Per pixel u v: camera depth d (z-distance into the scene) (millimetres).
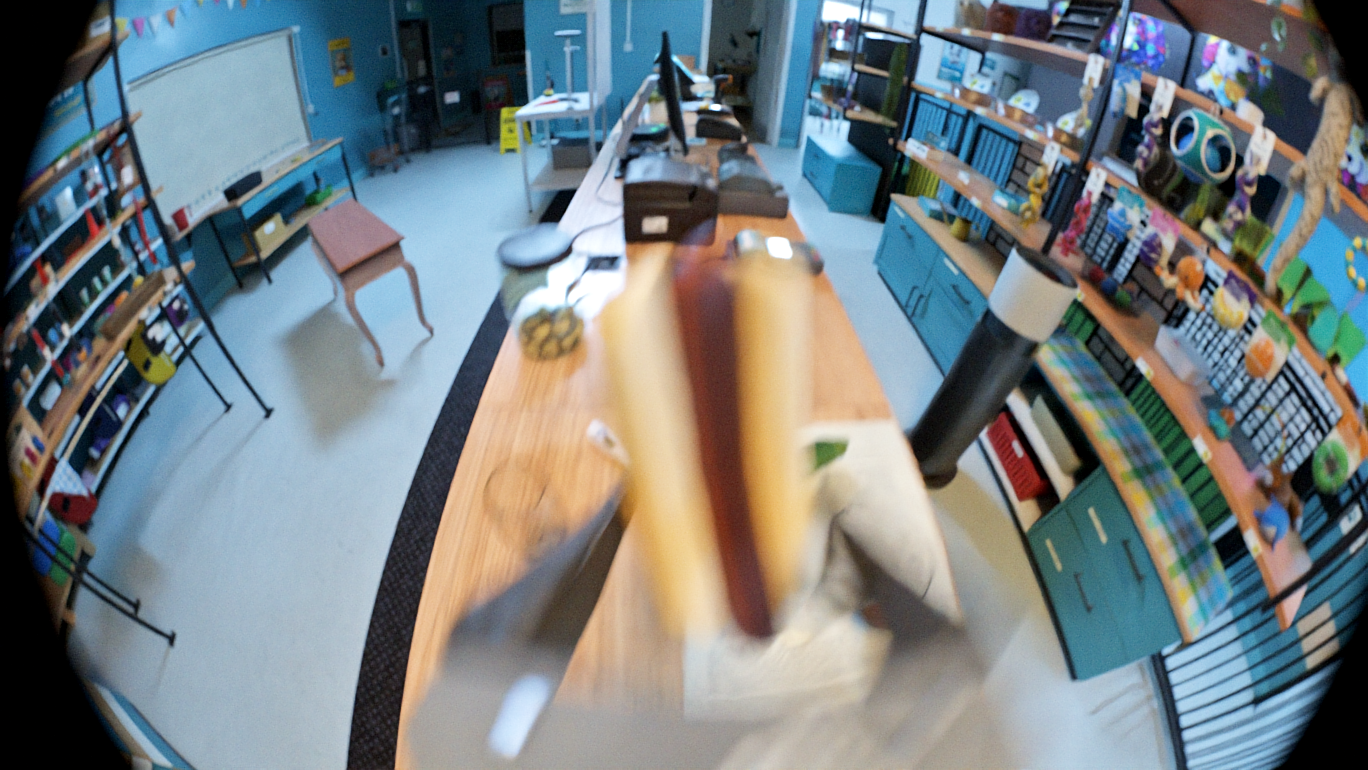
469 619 62
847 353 650
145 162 1035
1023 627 1067
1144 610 665
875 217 3532
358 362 1798
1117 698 756
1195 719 508
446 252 2642
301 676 724
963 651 55
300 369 1710
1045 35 1084
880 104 3199
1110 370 1279
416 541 1200
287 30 2098
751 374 122
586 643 326
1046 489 1327
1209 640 750
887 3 3709
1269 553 309
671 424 114
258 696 591
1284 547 298
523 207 3215
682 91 2266
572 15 3743
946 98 1648
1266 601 257
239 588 837
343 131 3561
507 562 374
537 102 2936
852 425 541
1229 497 464
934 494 1507
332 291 2168
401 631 960
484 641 58
